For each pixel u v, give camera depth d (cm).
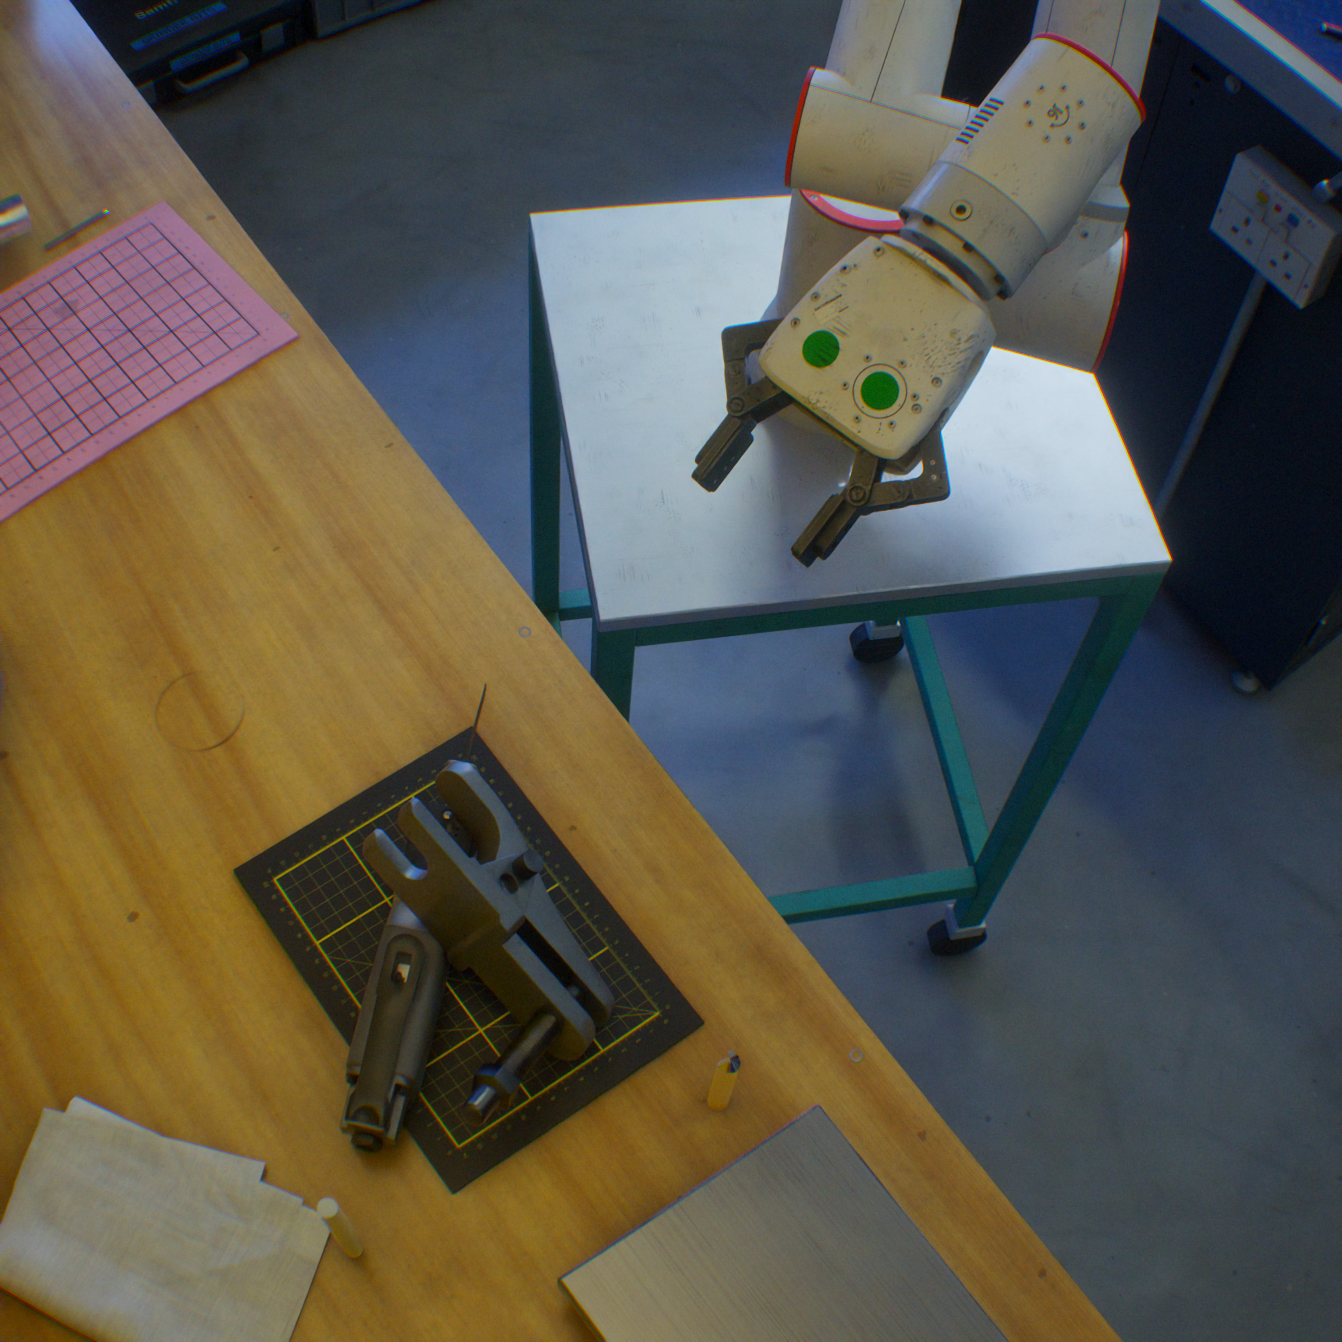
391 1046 85.0
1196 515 203.6
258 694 102.1
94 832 96.0
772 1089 90.2
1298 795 207.3
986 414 132.4
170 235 124.4
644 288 137.8
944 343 83.5
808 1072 90.9
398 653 104.4
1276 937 195.7
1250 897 198.7
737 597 120.8
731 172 266.6
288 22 275.0
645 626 120.6
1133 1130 181.2
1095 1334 82.8
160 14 269.1
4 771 97.8
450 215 256.9
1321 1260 172.2
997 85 84.4
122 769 98.5
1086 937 194.7
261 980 91.7
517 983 87.2
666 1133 88.5
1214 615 209.9
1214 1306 169.2
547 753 101.1
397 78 277.2
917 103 92.9
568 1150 87.6
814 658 214.4
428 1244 84.1
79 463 111.1
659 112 274.7
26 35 141.2
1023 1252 85.5
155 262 122.6
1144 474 208.9
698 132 272.1
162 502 109.9
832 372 84.9
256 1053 89.3
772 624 123.6
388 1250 83.7
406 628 105.5
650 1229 79.7
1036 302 115.0
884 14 94.0
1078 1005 189.7
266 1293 81.0
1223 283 178.5
